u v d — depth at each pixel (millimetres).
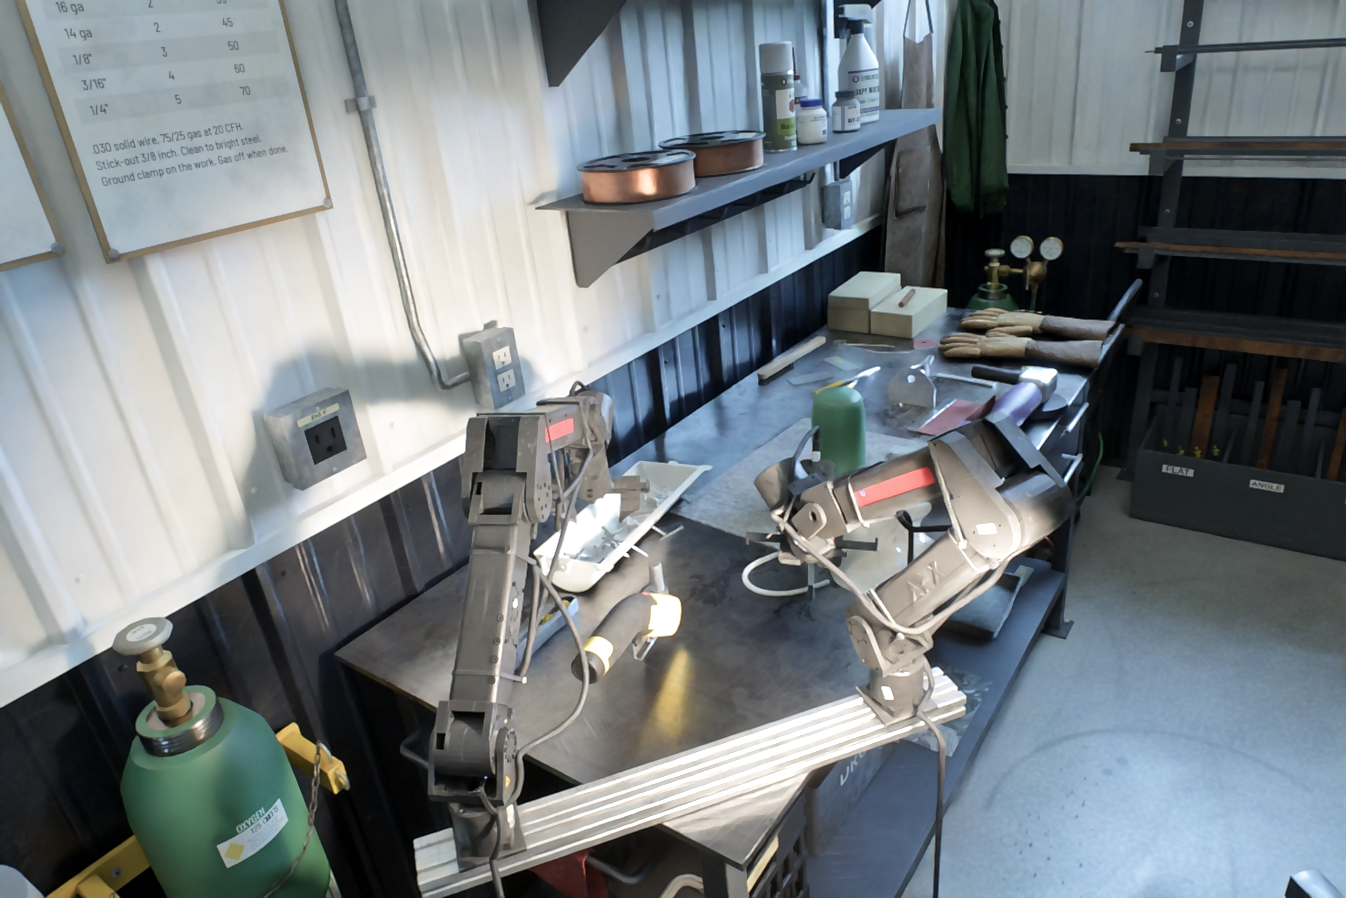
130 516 1064
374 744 1433
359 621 1370
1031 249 2662
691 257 1912
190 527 1127
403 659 1264
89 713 1060
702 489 1624
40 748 1022
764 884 1434
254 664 1235
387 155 1264
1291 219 2731
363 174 1239
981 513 784
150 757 999
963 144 2943
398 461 1377
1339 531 2664
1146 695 2279
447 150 1324
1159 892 1783
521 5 1398
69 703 1043
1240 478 2770
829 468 1159
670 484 1622
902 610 944
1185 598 2614
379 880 1484
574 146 1562
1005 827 1965
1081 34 2844
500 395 1438
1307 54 2545
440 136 1309
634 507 1348
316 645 1313
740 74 1939
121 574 1064
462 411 1465
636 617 1105
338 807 1381
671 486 1623
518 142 1459
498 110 1413
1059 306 3237
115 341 1016
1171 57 2430
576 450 1257
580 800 961
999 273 2745
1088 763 2101
